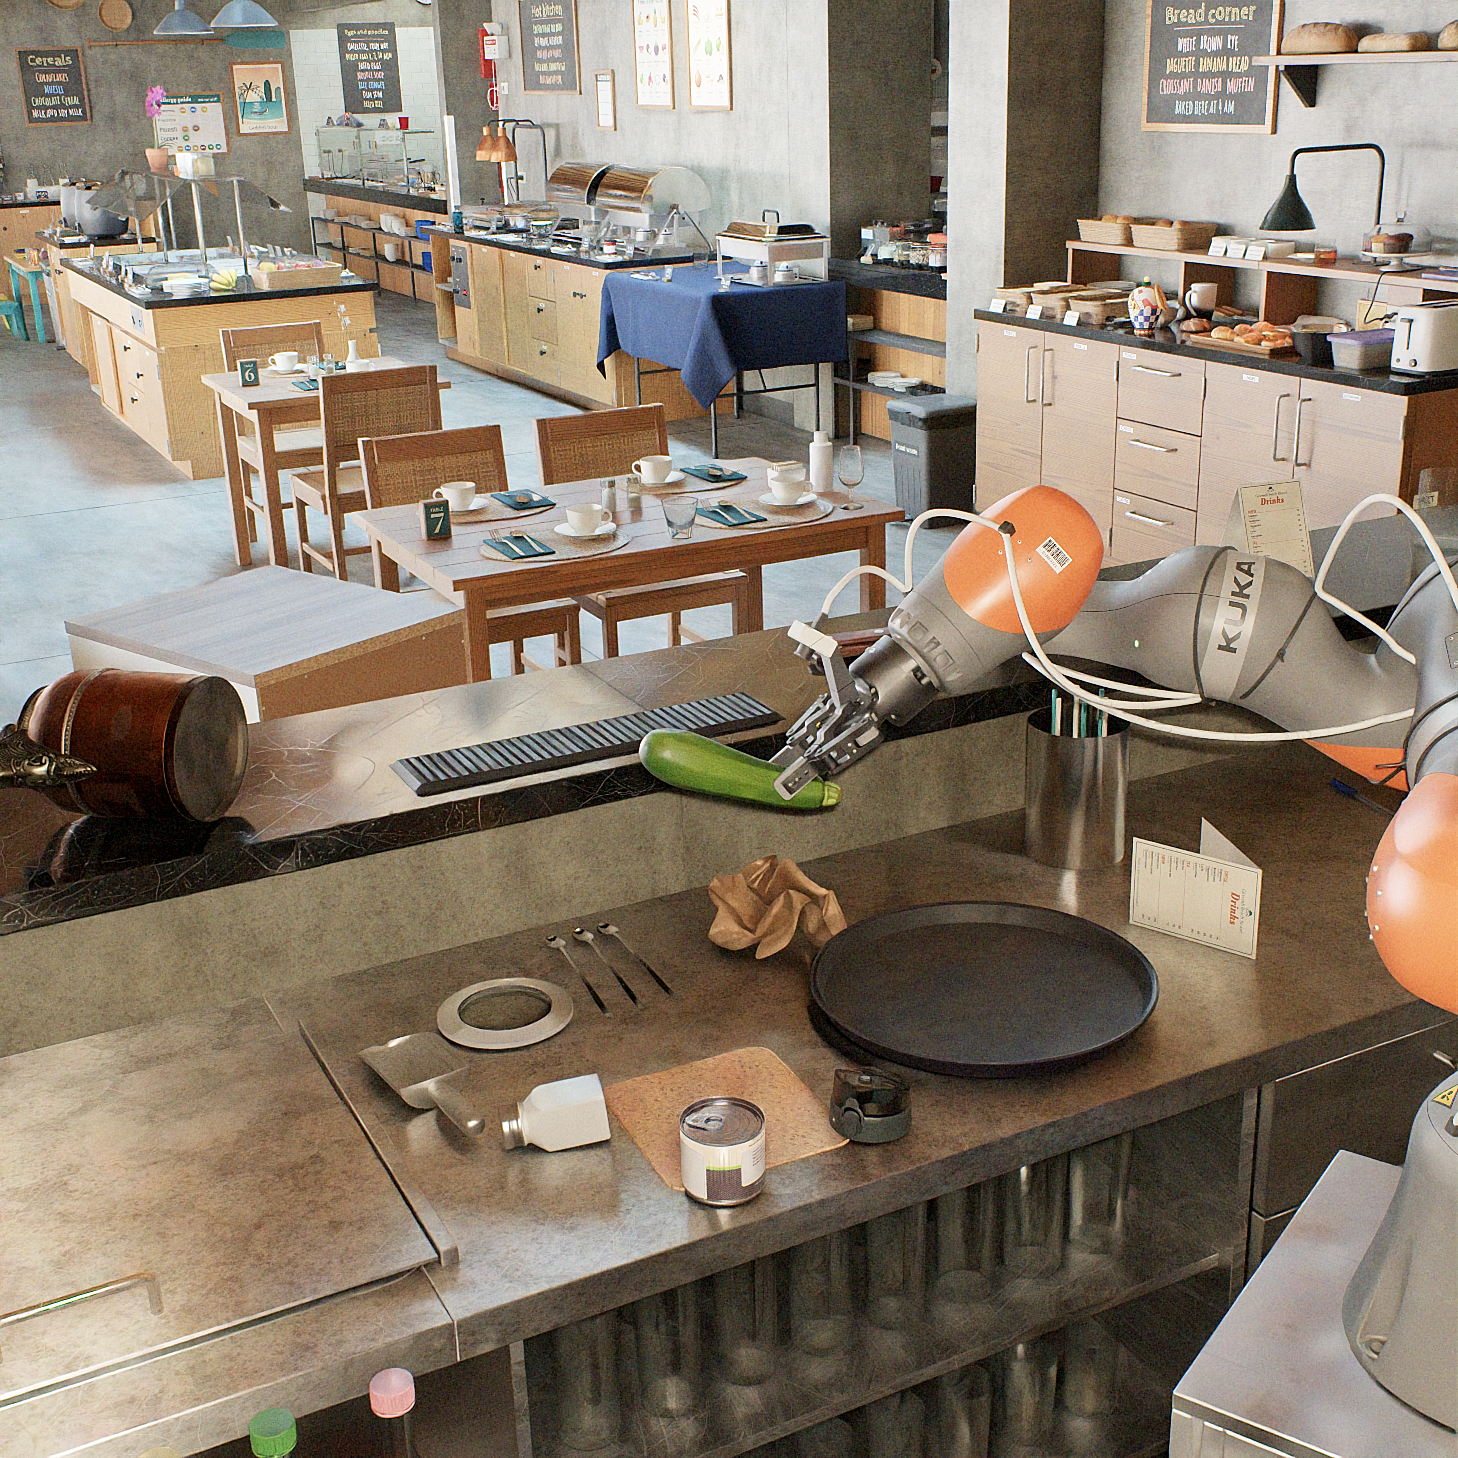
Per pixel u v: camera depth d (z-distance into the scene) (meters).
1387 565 2.692
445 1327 1.445
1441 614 1.548
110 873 1.792
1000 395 7.037
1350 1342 1.390
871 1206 1.617
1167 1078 1.753
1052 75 7.056
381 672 3.442
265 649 3.358
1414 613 1.594
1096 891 2.146
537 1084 1.778
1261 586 1.617
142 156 16.569
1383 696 1.621
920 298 8.703
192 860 1.825
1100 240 7.018
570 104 11.504
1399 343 5.362
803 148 9.080
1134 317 6.301
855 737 1.636
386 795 1.961
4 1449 1.328
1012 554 1.636
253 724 2.189
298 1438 1.436
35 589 7.045
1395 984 1.914
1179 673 1.647
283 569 3.897
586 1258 1.517
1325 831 2.289
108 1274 1.495
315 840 1.879
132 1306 1.455
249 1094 1.763
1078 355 6.569
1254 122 6.460
